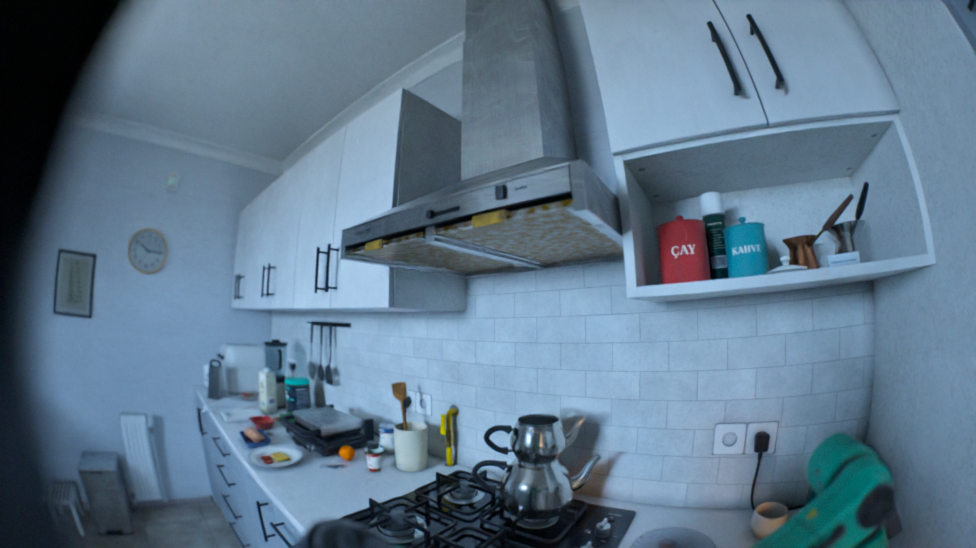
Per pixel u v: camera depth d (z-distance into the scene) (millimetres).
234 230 2113
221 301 1992
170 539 1024
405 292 958
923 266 231
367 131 1098
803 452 490
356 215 1059
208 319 1897
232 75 1309
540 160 671
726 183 645
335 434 1127
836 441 178
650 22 538
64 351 997
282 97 1587
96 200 1256
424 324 1269
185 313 1764
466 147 921
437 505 774
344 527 189
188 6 798
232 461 1080
